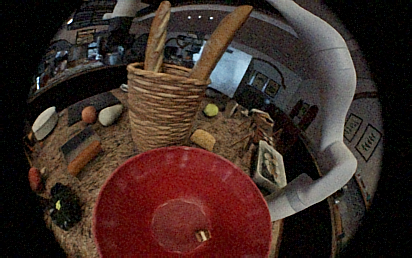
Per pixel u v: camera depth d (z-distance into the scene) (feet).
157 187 0.666
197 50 19.893
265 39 8.297
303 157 4.846
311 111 8.221
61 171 0.292
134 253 0.216
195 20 9.757
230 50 1.842
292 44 5.400
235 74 2.121
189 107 0.785
